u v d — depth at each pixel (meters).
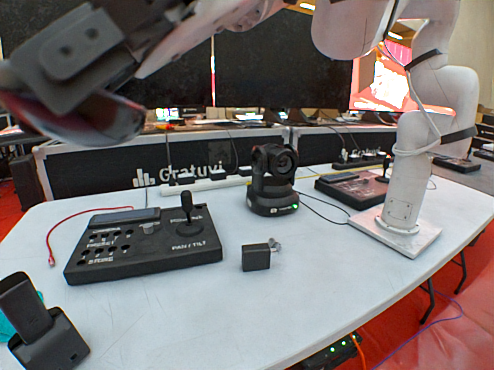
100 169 0.819
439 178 1.027
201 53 1.018
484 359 0.730
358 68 1.437
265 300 0.377
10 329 0.242
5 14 0.606
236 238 0.554
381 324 1.031
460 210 0.692
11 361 0.215
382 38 0.250
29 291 0.186
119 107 0.111
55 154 0.729
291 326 0.328
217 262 0.469
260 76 1.181
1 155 2.748
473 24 8.225
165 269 0.426
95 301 0.349
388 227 0.550
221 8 0.108
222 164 1.033
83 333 0.287
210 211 0.684
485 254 1.464
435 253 0.482
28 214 0.610
